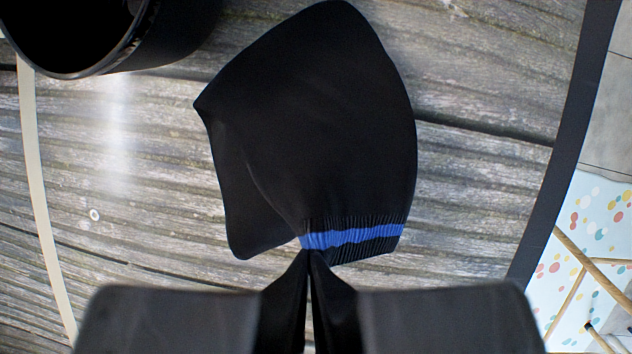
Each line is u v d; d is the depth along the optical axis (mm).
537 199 232
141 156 233
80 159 237
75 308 295
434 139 219
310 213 139
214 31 202
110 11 180
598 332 1285
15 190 252
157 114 222
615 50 877
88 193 247
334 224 145
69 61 132
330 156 156
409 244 245
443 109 212
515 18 188
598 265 1153
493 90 205
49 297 294
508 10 187
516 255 249
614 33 859
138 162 235
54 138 232
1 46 207
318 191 145
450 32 195
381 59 187
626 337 1294
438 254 247
